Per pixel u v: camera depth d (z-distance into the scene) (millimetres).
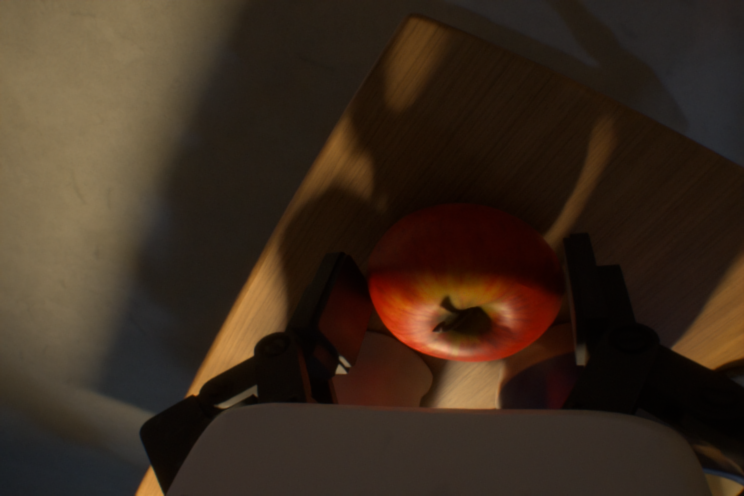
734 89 749
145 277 1186
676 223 172
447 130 163
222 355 248
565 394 159
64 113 941
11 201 1100
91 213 1089
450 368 232
